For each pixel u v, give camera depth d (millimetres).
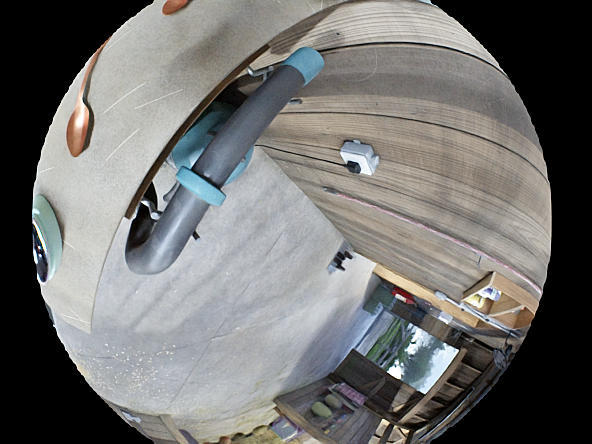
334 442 2014
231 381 1836
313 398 3438
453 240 627
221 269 1276
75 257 94
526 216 257
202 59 113
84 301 102
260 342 1883
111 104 84
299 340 2457
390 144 490
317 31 282
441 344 20688
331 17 232
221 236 1195
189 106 125
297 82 183
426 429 2082
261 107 172
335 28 255
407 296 3003
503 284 525
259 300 1632
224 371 1684
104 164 97
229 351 1620
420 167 485
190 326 1246
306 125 657
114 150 100
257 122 174
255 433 3259
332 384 4246
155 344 1077
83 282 101
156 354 1098
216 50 116
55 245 69
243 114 169
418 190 586
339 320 3159
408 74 267
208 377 1559
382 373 4163
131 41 64
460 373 2840
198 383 1495
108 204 108
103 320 769
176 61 101
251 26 120
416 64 234
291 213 1518
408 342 17370
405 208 751
